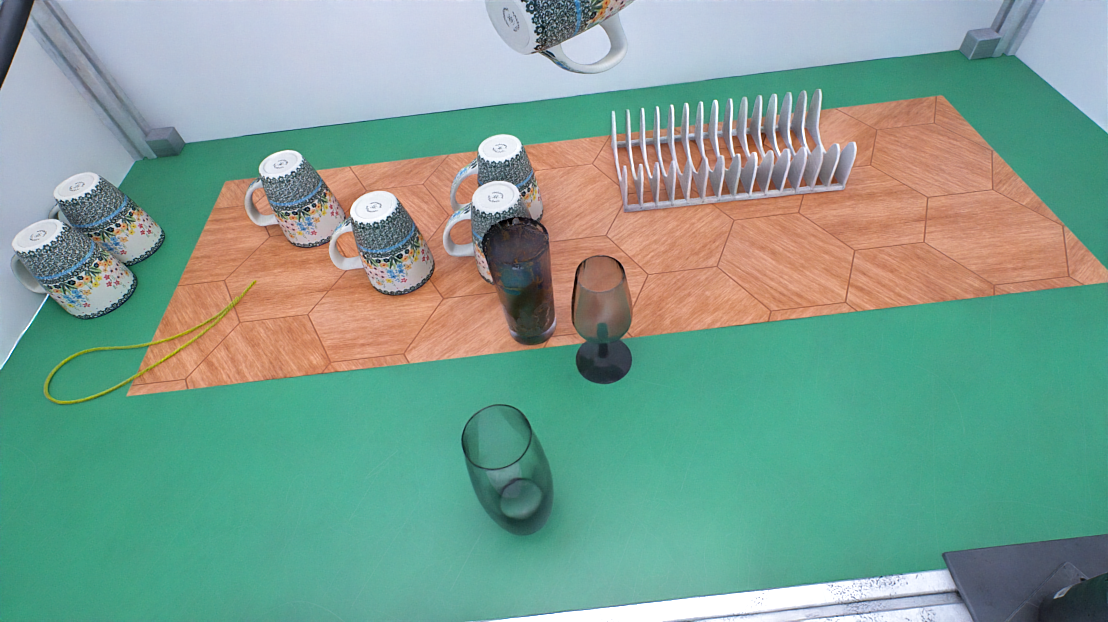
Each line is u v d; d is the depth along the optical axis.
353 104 0.992
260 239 0.837
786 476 0.554
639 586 0.503
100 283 0.744
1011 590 0.438
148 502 0.591
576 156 0.901
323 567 0.536
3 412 0.679
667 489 0.556
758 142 0.864
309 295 0.758
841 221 0.764
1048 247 0.706
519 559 0.526
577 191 0.847
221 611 0.519
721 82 1.002
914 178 0.805
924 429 0.573
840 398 0.602
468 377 0.656
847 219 0.765
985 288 0.675
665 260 0.745
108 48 0.884
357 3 0.864
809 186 0.800
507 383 0.647
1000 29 0.968
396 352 0.686
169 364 0.703
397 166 0.923
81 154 0.886
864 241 0.738
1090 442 0.551
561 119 0.971
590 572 0.514
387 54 0.929
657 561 0.515
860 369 0.621
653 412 0.609
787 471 0.557
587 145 0.917
